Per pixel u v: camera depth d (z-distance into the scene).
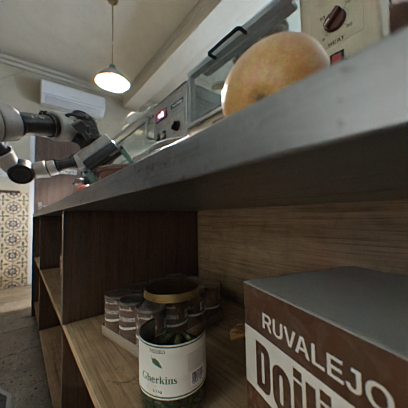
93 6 2.221
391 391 0.176
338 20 0.424
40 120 0.505
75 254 0.726
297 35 0.160
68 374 0.696
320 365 0.234
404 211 0.486
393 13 0.110
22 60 2.933
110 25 2.444
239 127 0.124
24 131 0.475
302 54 0.154
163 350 0.357
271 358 0.306
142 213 0.877
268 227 0.749
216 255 0.943
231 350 0.547
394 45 0.073
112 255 0.798
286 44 0.157
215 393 0.415
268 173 0.148
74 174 3.309
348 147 0.094
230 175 0.153
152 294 0.379
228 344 0.573
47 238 1.504
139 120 1.162
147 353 0.367
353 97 0.082
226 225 0.900
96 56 2.907
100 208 0.603
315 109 0.092
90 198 0.381
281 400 0.288
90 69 3.157
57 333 1.412
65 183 3.233
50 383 0.982
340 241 0.581
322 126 0.090
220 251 0.925
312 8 0.472
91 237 0.758
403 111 0.071
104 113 3.613
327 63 0.164
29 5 2.195
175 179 0.174
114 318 0.614
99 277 0.767
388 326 0.212
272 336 0.304
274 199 0.398
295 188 0.237
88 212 0.756
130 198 0.315
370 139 0.084
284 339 0.283
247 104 0.174
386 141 0.087
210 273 0.971
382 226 0.515
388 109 0.074
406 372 0.166
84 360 0.520
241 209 0.841
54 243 1.527
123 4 2.207
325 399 0.229
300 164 0.124
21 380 1.174
